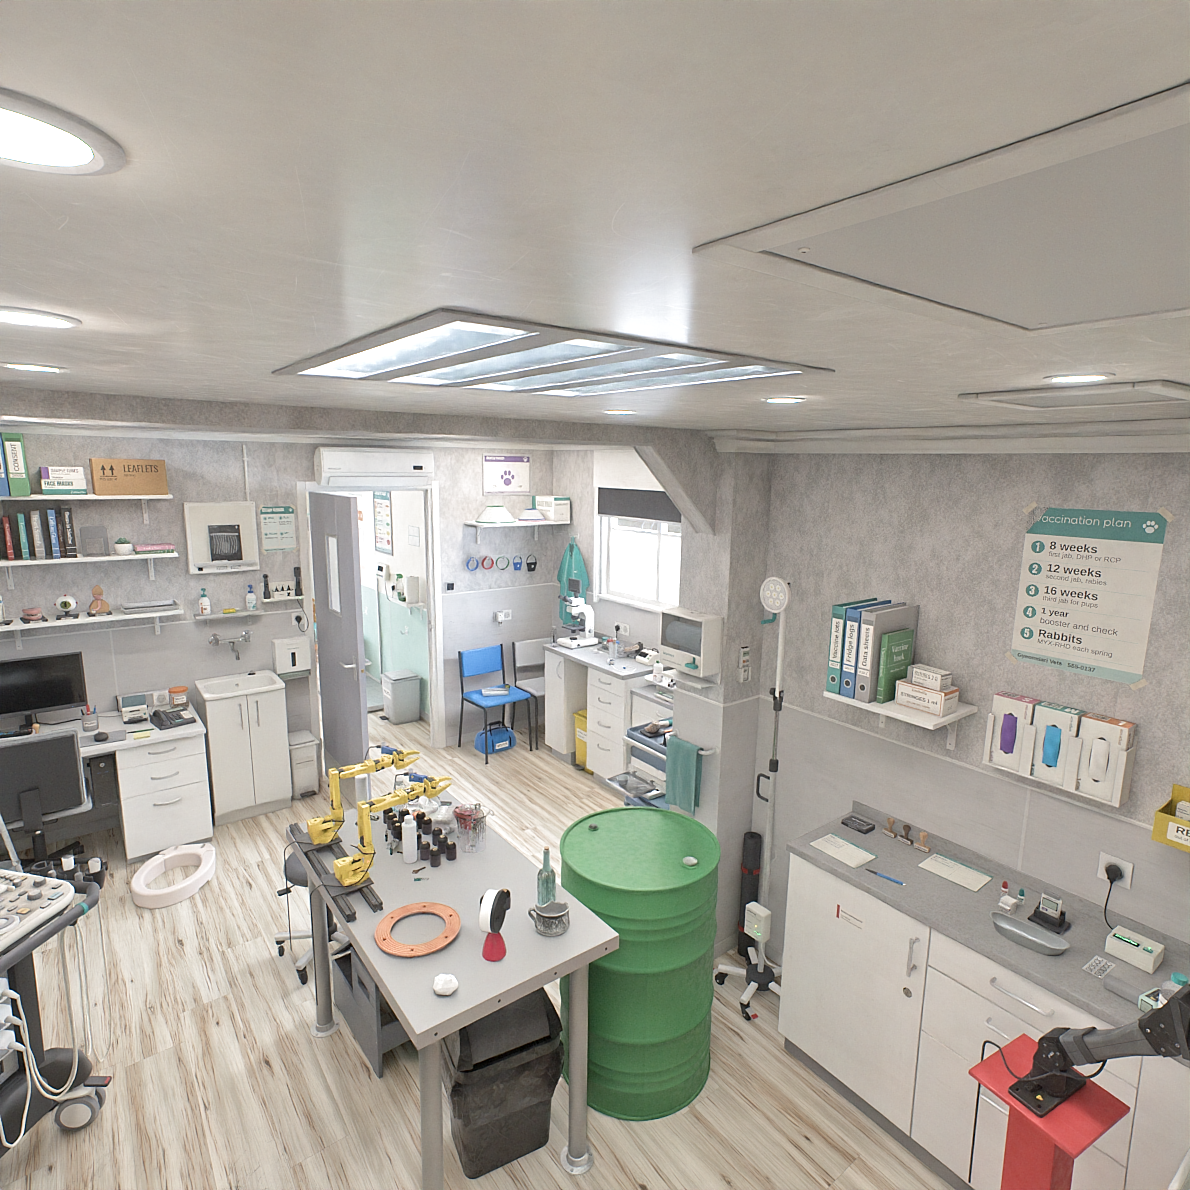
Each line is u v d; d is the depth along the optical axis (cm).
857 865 248.4
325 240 47.4
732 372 113.3
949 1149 225.2
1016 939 209.4
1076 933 215.0
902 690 244.4
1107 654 213.9
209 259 52.6
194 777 411.1
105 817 439.7
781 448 299.3
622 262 51.3
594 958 213.1
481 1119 222.8
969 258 48.3
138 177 37.7
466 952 208.8
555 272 54.3
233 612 456.6
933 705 236.0
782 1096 261.5
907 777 269.5
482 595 577.3
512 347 88.3
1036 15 23.2
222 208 41.8
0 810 350.5
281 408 193.3
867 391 133.8
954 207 39.0
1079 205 38.7
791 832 317.0
